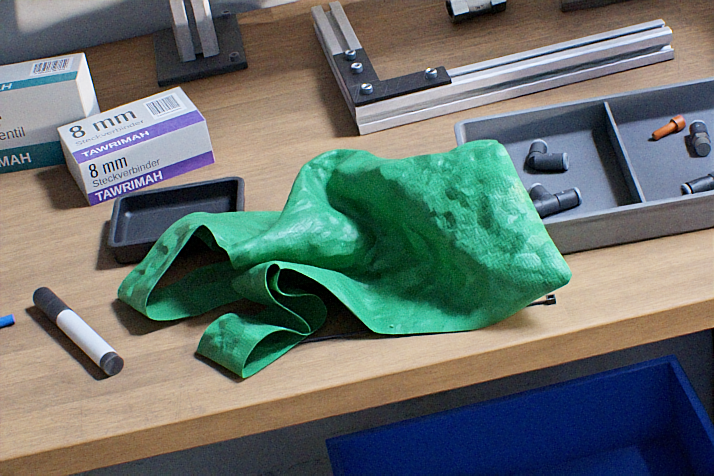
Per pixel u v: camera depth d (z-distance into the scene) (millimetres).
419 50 1727
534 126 1530
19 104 1610
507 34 1728
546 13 1754
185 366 1343
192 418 1291
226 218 1447
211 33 1759
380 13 1812
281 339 1350
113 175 1565
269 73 1736
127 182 1574
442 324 1330
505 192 1324
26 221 1566
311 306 1368
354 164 1395
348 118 1633
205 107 1696
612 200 1439
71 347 1388
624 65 1624
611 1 1747
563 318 1321
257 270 1342
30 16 1833
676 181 1448
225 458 2169
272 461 2183
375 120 1604
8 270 1501
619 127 1535
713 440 1829
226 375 1325
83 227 1542
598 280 1355
